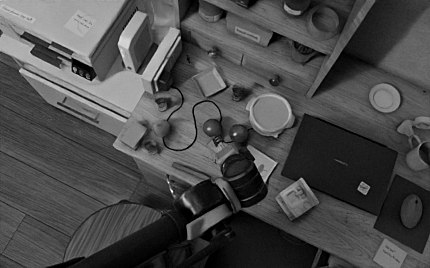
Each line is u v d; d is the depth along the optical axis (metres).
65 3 1.386
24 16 1.364
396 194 1.289
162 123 1.261
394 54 1.328
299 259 1.943
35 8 1.375
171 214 0.760
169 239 0.738
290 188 1.187
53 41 1.353
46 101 2.122
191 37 1.372
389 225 1.259
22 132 2.068
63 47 1.348
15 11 1.368
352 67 1.415
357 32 1.315
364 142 1.316
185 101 1.351
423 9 1.114
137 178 2.026
